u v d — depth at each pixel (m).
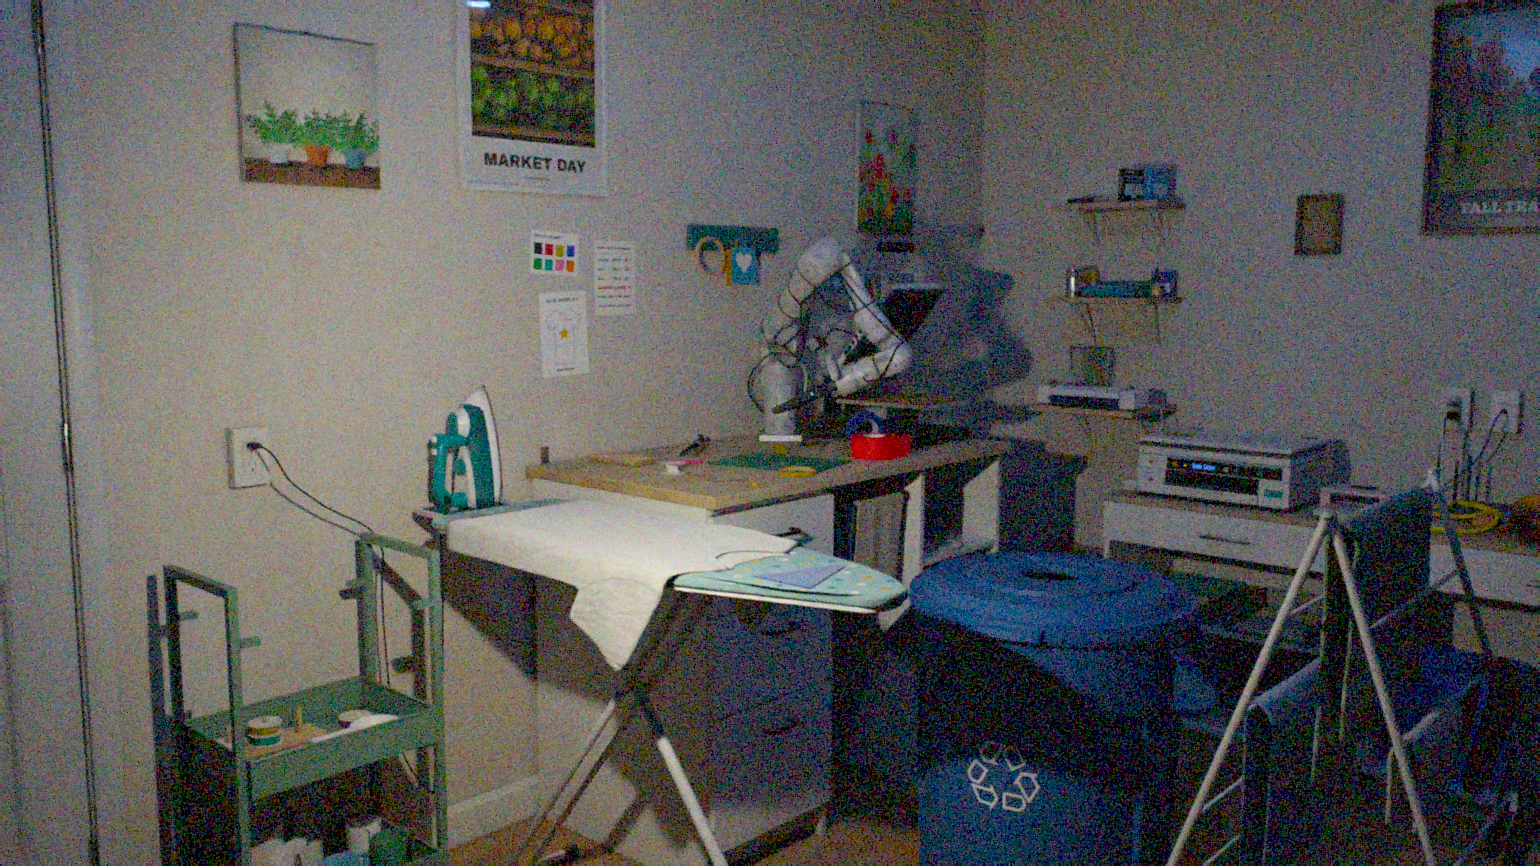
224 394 2.464
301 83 2.505
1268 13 3.712
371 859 2.573
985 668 2.384
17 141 2.158
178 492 2.413
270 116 2.464
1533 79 3.261
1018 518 4.455
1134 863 2.408
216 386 2.451
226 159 2.428
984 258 4.454
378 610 2.763
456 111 2.798
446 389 2.846
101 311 2.281
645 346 3.294
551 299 3.047
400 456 2.771
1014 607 2.347
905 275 4.112
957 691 2.443
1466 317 3.427
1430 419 3.512
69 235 2.218
